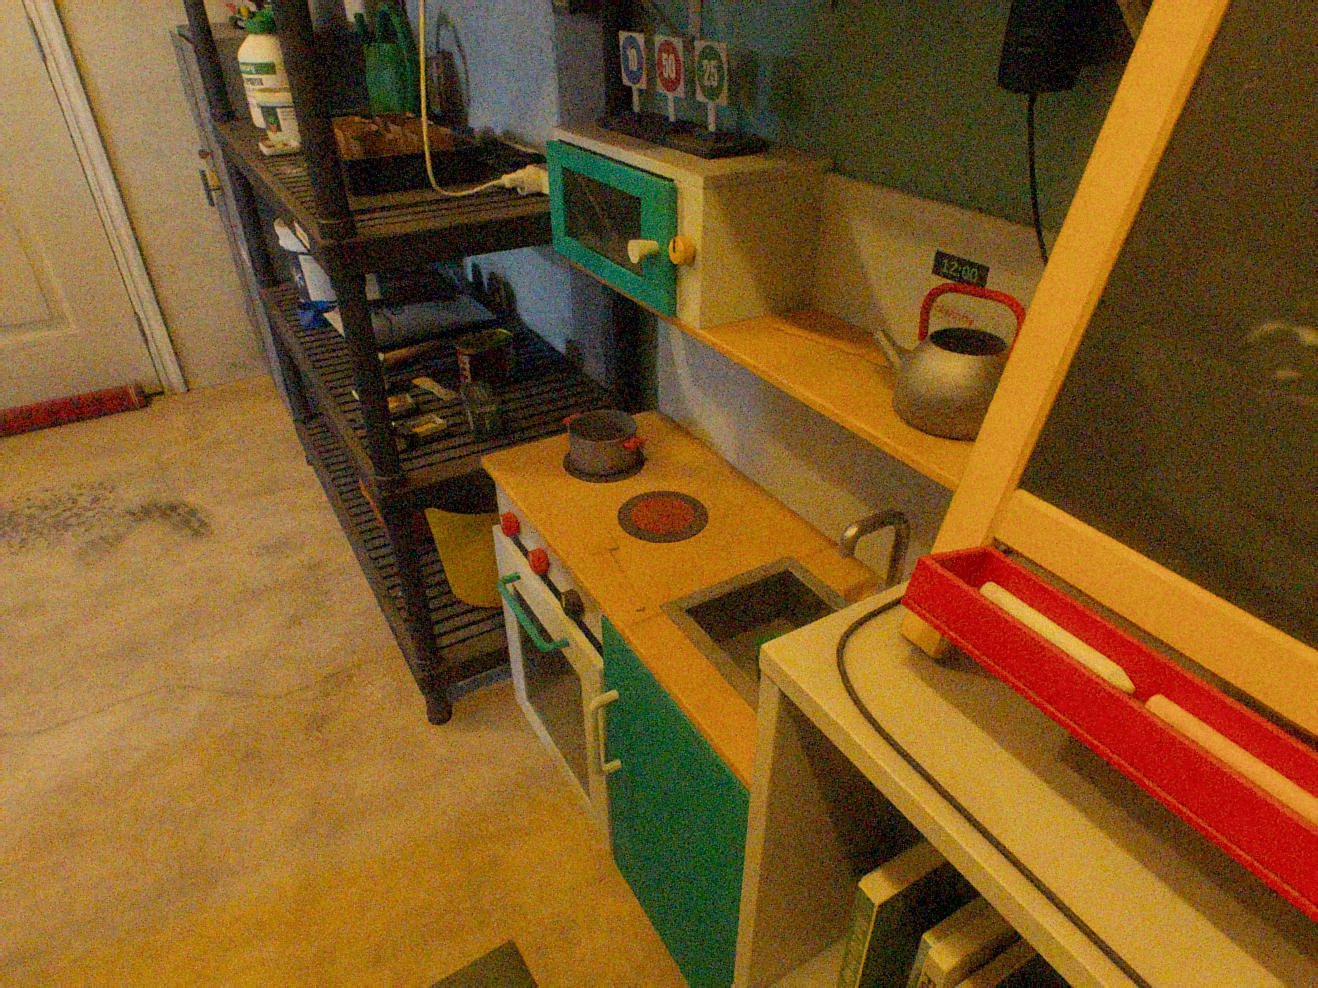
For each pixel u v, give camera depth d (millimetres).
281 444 2330
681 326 879
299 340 1687
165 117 2272
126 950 1137
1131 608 366
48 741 1444
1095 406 378
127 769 1393
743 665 925
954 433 645
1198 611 343
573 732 1385
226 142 1627
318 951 1133
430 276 1653
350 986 1094
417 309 1638
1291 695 318
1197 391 342
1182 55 333
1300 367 312
